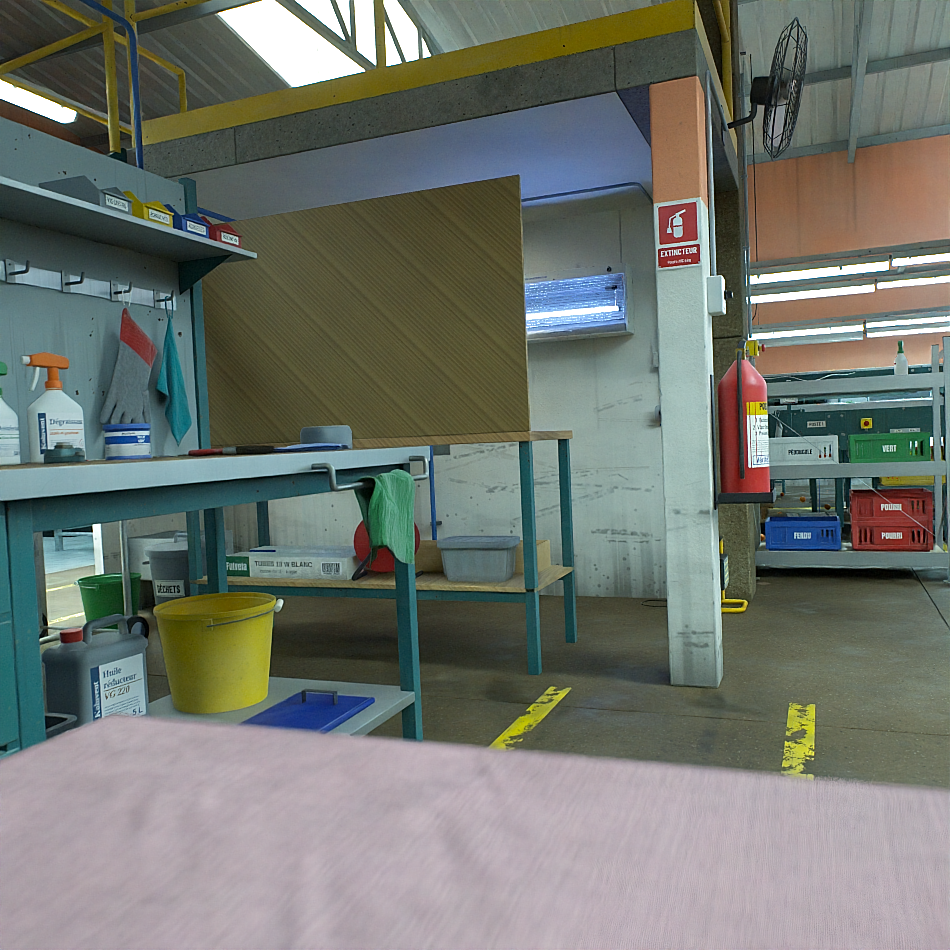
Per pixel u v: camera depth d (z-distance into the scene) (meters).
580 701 2.823
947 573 4.856
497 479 4.796
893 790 0.369
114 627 4.305
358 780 0.406
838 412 6.614
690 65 2.820
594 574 4.619
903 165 11.710
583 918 0.282
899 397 7.951
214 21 9.692
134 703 1.903
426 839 0.342
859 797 0.363
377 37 3.246
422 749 0.443
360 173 3.682
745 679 2.987
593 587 4.625
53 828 0.368
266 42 10.071
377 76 3.241
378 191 3.957
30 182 1.949
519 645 3.619
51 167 2.003
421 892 0.302
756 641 3.509
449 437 3.212
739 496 2.819
